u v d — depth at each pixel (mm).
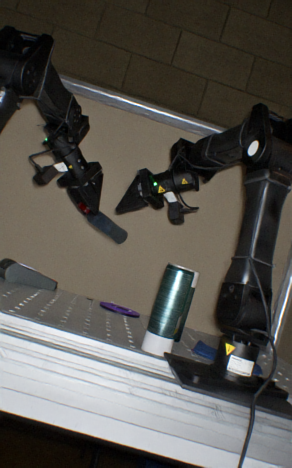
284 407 648
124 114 1549
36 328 731
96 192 1089
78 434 2394
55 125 1014
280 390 708
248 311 693
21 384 590
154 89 2528
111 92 1509
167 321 906
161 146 1554
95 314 1200
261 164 747
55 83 873
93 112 1541
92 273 1515
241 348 676
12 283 1298
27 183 1513
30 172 1515
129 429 607
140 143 1549
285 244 1571
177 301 910
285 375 1162
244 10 2604
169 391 621
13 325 733
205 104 2557
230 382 656
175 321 912
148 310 1524
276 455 611
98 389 596
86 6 2506
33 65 741
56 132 1038
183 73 2550
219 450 615
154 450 609
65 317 1031
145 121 1553
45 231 1510
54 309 1085
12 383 589
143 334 1120
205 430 605
